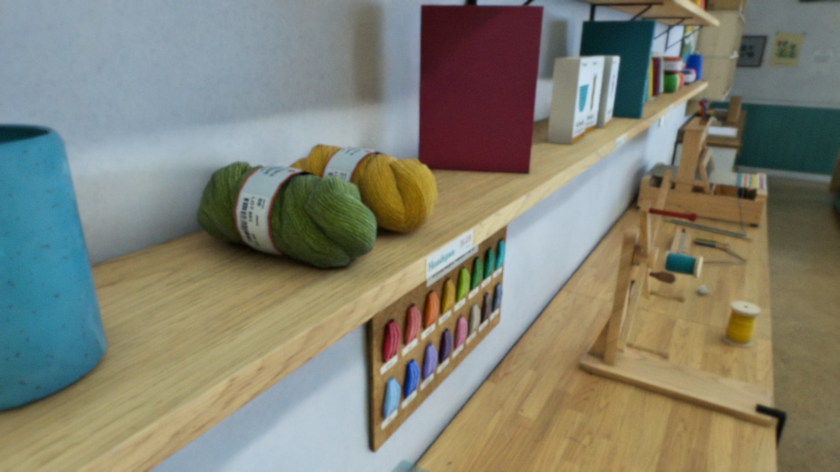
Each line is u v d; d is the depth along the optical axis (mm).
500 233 1269
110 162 458
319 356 767
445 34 755
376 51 746
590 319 1725
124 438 259
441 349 1088
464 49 758
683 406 1314
